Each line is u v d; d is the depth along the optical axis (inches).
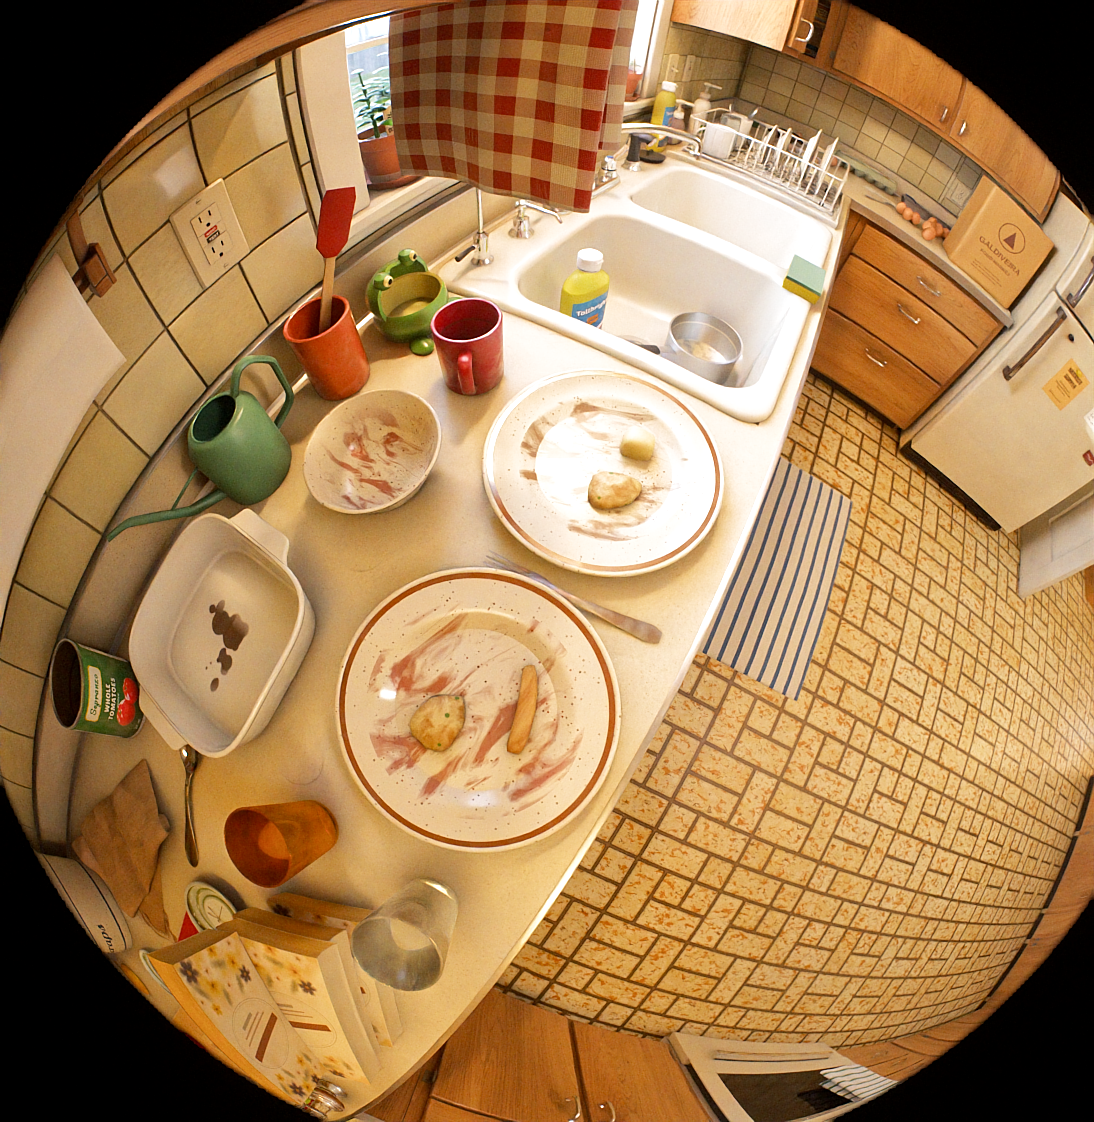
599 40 5.68
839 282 52.45
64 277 3.37
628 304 34.72
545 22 5.44
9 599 6.94
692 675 53.02
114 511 13.01
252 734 13.55
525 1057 22.75
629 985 38.23
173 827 12.31
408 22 5.51
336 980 8.67
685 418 20.49
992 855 43.54
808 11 12.43
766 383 22.49
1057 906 27.69
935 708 53.22
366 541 18.04
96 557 12.39
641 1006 36.92
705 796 47.92
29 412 4.30
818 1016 34.68
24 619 8.12
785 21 14.71
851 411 71.45
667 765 49.03
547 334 22.90
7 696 6.27
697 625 17.97
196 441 14.13
